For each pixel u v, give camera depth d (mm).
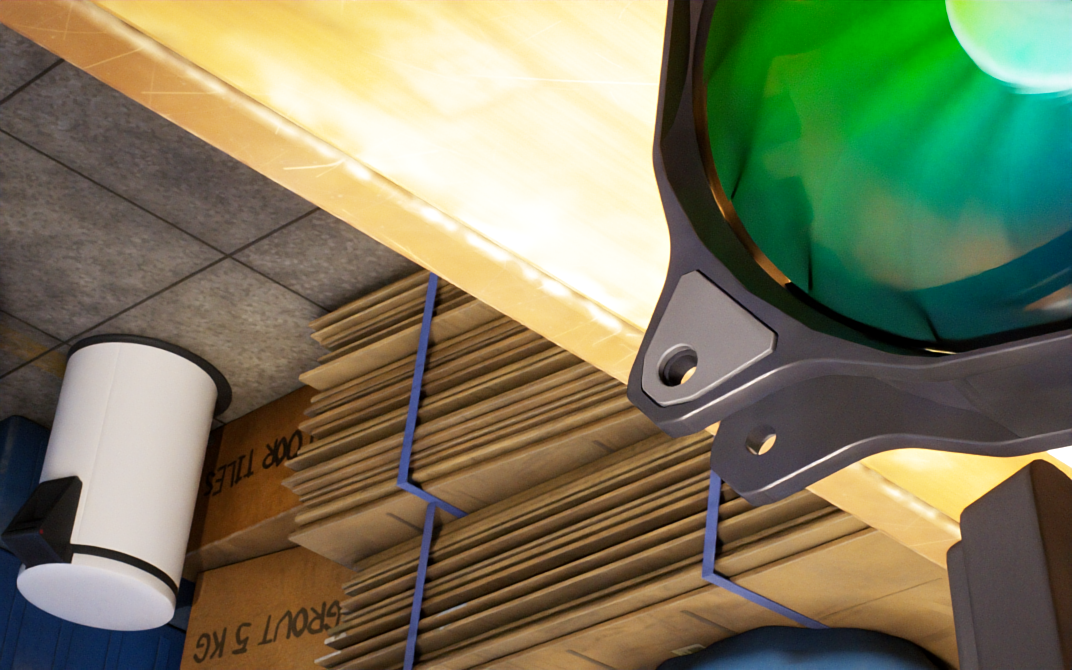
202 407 2474
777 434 290
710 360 274
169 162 2150
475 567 2036
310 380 2293
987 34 281
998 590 119
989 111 278
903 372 259
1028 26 276
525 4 401
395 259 2258
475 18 406
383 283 2301
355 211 466
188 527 2432
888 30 295
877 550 1686
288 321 2389
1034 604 116
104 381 2429
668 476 1868
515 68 417
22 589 2390
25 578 2362
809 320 271
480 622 1995
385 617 2111
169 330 2435
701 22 313
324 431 2259
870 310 273
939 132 282
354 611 2191
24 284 2383
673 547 1817
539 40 409
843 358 263
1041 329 257
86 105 2081
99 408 2412
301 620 2426
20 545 2319
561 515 1956
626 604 1841
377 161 449
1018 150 273
